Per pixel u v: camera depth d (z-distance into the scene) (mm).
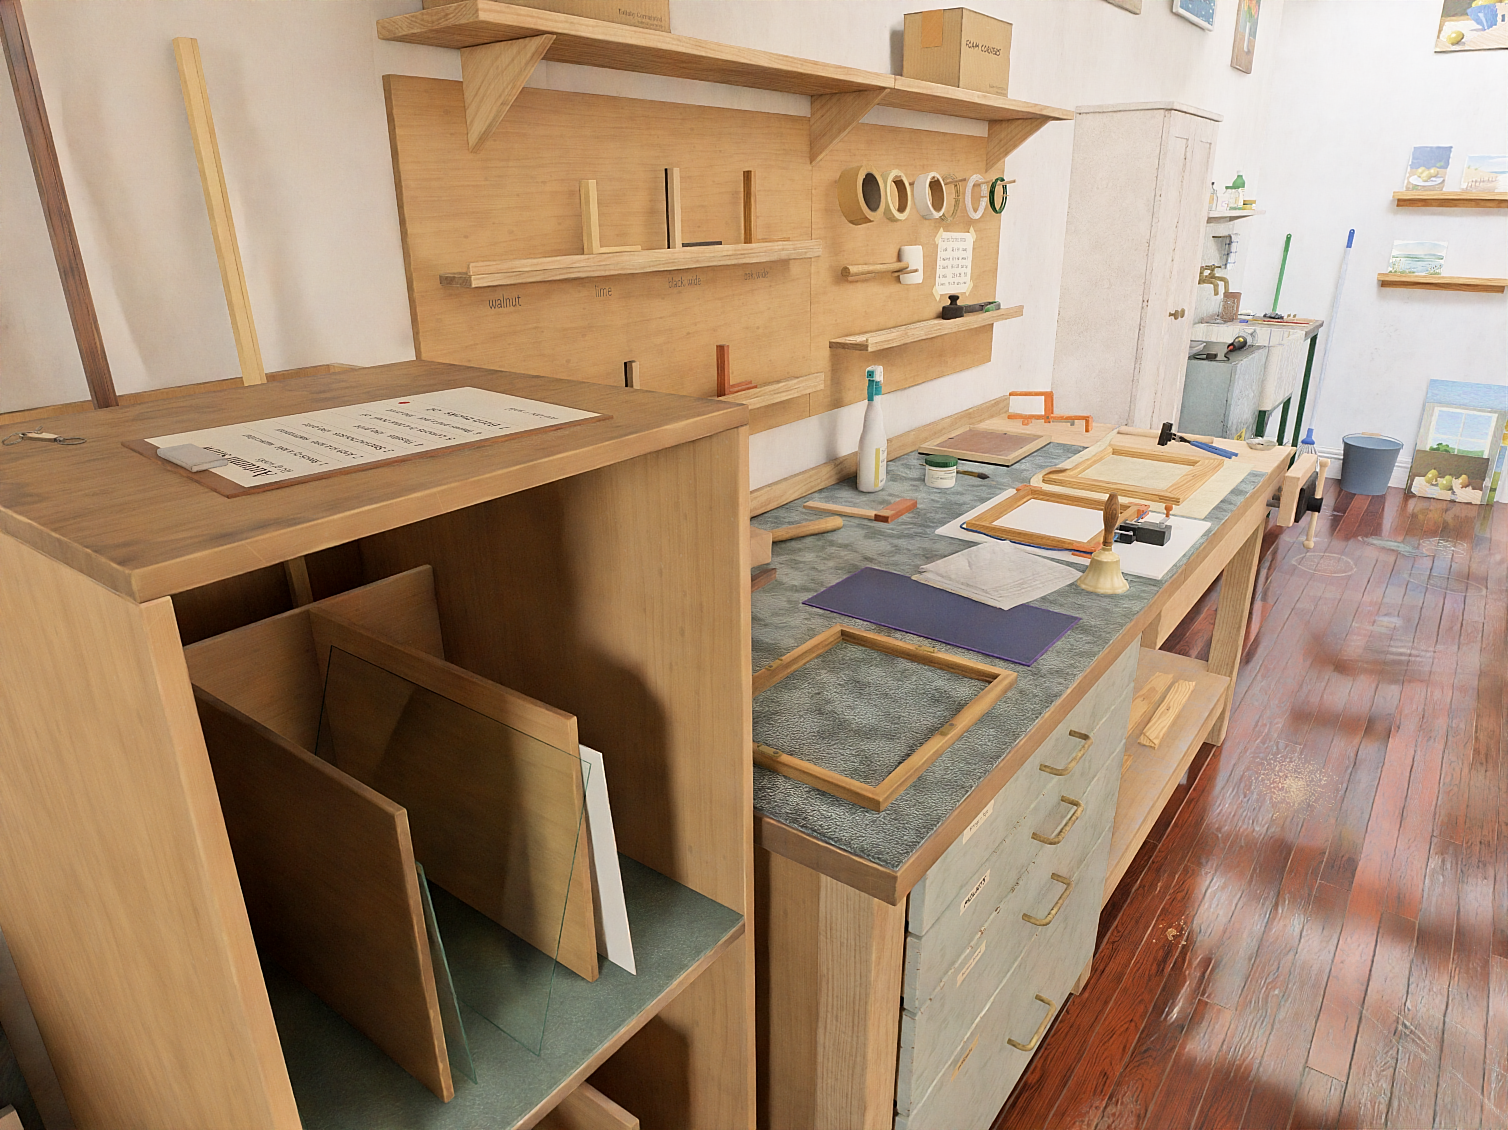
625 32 1252
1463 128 4633
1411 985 1899
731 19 1691
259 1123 618
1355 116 4881
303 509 561
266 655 1034
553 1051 853
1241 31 4294
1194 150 3118
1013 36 2563
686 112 1625
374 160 1224
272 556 524
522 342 1451
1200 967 1960
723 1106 1144
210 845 529
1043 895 1441
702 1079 1154
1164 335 3262
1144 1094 1679
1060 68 2847
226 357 1129
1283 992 1893
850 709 1229
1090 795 1546
